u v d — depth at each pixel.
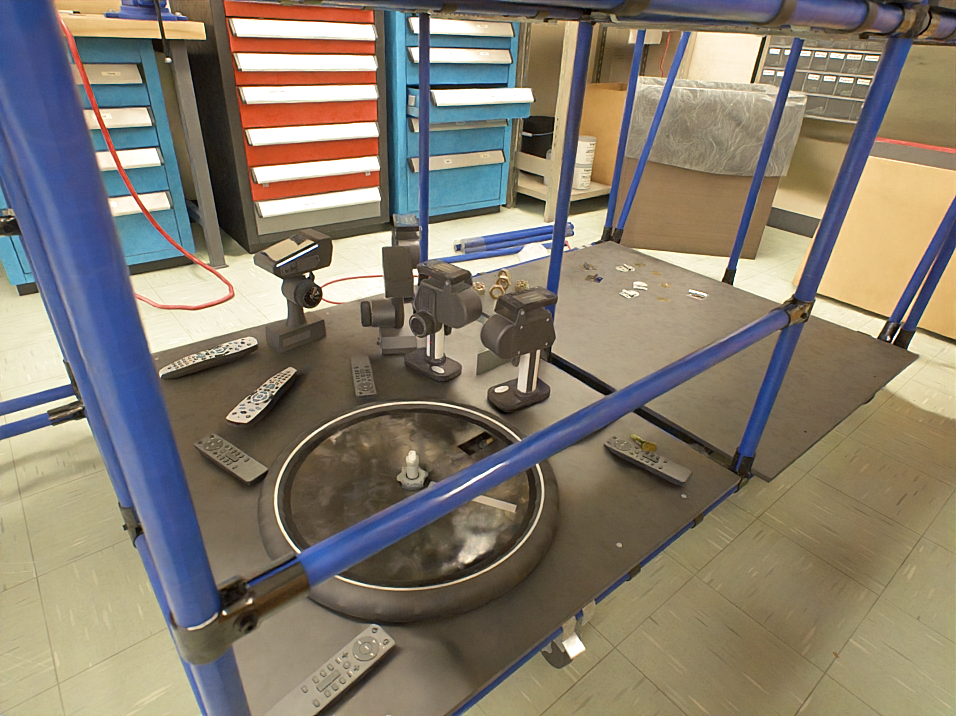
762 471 1.056
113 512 1.096
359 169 2.337
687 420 1.184
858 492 1.247
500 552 0.822
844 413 1.234
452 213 2.779
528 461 0.540
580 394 1.247
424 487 0.925
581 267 1.903
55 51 0.209
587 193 2.927
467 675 0.700
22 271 1.815
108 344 0.260
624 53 3.320
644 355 1.412
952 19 0.755
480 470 0.512
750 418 1.000
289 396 1.188
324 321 1.484
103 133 1.672
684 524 0.938
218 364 1.268
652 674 0.872
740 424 1.181
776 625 0.955
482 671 0.705
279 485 0.908
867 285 2.048
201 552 0.348
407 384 1.248
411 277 1.212
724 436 1.143
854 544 1.117
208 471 0.985
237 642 0.722
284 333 1.323
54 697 0.801
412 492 0.914
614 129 2.933
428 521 0.477
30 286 1.870
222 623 0.376
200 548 0.346
